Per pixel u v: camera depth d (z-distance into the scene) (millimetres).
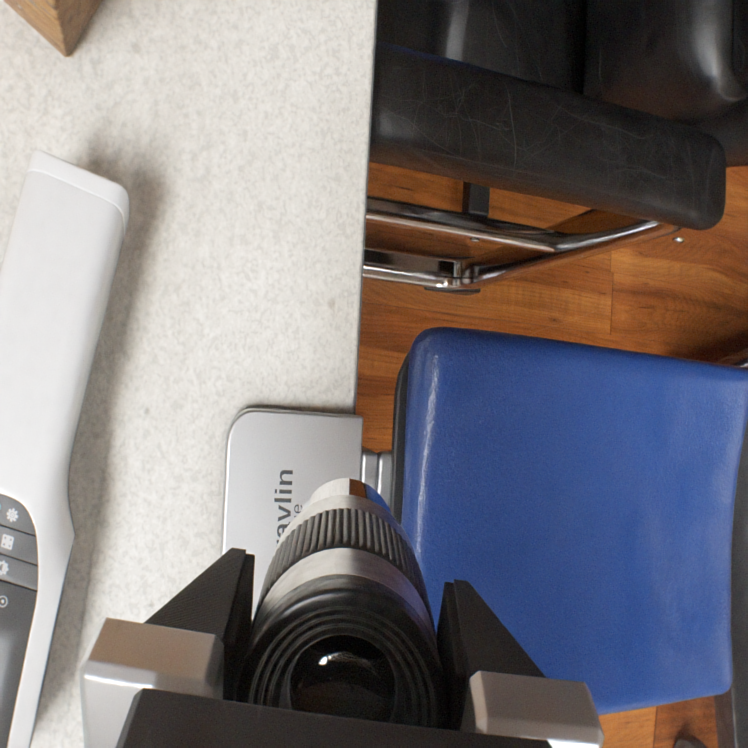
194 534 352
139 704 95
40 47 321
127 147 336
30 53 320
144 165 340
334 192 373
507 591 369
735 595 1205
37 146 322
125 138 336
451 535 358
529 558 375
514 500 370
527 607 373
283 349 366
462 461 357
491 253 1055
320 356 373
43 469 273
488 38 658
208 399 353
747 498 1208
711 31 545
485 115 457
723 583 424
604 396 379
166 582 348
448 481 356
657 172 505
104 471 337
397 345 1178
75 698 334
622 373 380
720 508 423
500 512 367
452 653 130
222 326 355
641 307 1352
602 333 1321
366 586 123
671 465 405
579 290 1300
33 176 271
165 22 341
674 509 410
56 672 331
